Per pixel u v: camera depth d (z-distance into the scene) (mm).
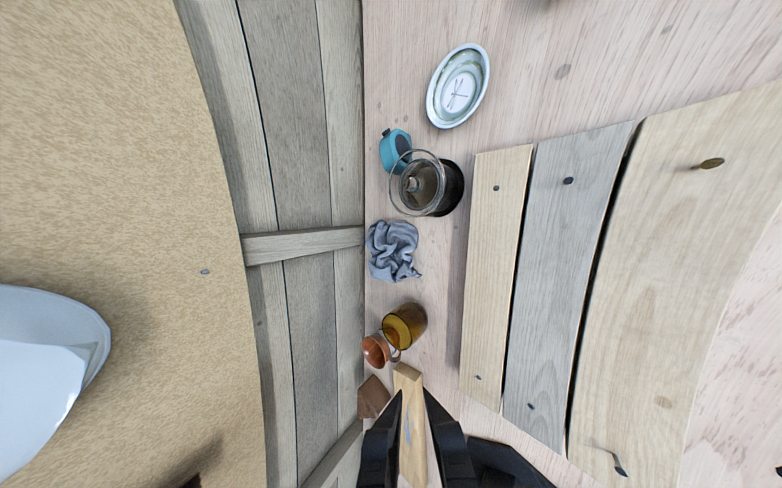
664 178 192
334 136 443
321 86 403
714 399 231
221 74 298
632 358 226
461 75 298
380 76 393
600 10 226
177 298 256
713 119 179
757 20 190
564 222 233
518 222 260
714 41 198
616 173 207
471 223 297
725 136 177
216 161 258
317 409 569
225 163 312
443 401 445
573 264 236
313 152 412
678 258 196
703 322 197
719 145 179
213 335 291
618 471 242
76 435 237
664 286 203
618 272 217
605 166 209
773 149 170
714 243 186
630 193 203
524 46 261
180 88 232
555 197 234
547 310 260
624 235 210
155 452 282
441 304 401
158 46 221
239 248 291
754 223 177
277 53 343
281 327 432
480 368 333
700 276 193
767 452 225
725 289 189
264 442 392
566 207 230
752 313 209
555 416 280
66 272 207
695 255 192
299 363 488
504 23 269
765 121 170
